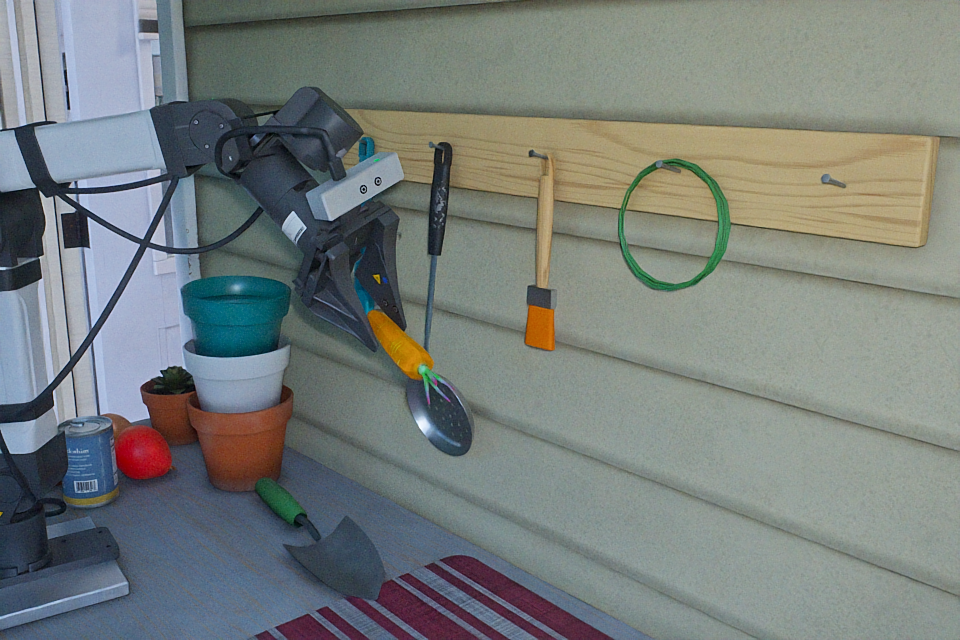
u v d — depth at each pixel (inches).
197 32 57.81
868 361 29.34
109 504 47.67
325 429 53.43
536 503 41.60
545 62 37.12
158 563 41.92
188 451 54.50
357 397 51.04
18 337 36.67
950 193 26.82
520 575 41.12
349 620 37.53
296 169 34.99
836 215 28.34
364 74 45.70
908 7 26.90
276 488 46.90
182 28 57.72
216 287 50.32
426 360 33.12
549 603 38.84
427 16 42.13
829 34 28.65
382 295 36.29
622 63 34.39
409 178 43.03
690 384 34.82
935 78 26.46
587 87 35.63
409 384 43.88
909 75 26.97
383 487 50.61
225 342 46.72
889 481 29.57
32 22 86.59
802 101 29.38
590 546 39.43
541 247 36.76
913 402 28.39
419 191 43.93
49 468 38.67
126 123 34.37
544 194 36.29
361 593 39.36
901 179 26.74
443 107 41.63
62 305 93.31
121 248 95.19
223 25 55.44
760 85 30.41
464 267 42.71
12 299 36.18
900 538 29.40
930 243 27.29
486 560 42.38
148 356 99.62
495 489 43.47
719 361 33.24
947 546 28.37
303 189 34.60
